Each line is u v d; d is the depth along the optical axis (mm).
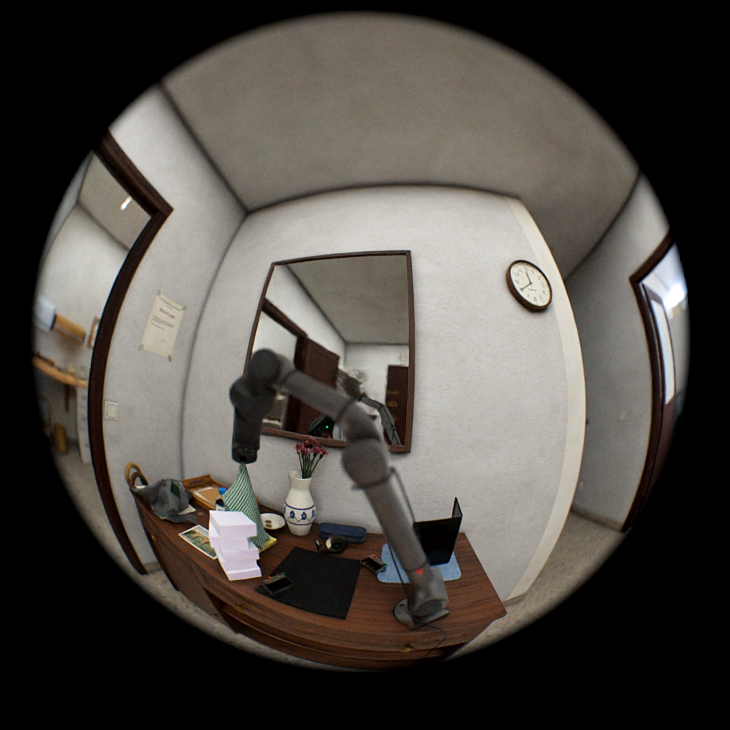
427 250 843
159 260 639
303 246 982
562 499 373
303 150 821
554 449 479
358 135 735
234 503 354
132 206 732
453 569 267
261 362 316
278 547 365
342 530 490
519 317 675
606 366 865
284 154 832
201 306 988
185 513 333
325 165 939
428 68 255
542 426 527
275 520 510
